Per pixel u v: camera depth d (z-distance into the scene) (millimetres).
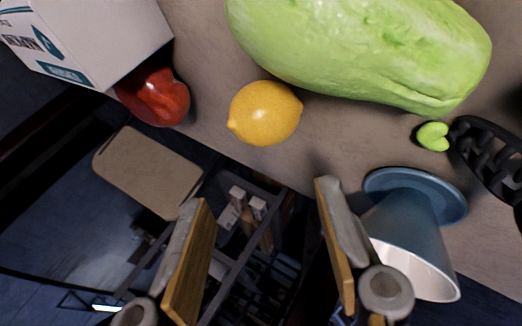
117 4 226
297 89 251
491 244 278
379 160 268
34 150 1015
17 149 959
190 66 312
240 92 225
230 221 1699
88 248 4945
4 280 3862
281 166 389
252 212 1477
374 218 231
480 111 177
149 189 847
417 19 111
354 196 347
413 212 231
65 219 4246
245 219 1587
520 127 171
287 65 130
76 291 5345
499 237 263
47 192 3795
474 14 139
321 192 123
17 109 3040
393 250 282
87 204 4509
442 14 116
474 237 283
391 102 143
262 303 3253
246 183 1380
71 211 4285
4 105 2904
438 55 120
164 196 839
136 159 883
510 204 172
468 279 1880
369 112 227
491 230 261
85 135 3919
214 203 4185
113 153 891
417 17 110
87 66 222
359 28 111
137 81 295
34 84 3093
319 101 248
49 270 4368
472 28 120
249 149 400
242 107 216
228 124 223
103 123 3923
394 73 124
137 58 256
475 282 1861
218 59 276
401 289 80
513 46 140
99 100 1167
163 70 307
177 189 846
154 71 300
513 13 130
